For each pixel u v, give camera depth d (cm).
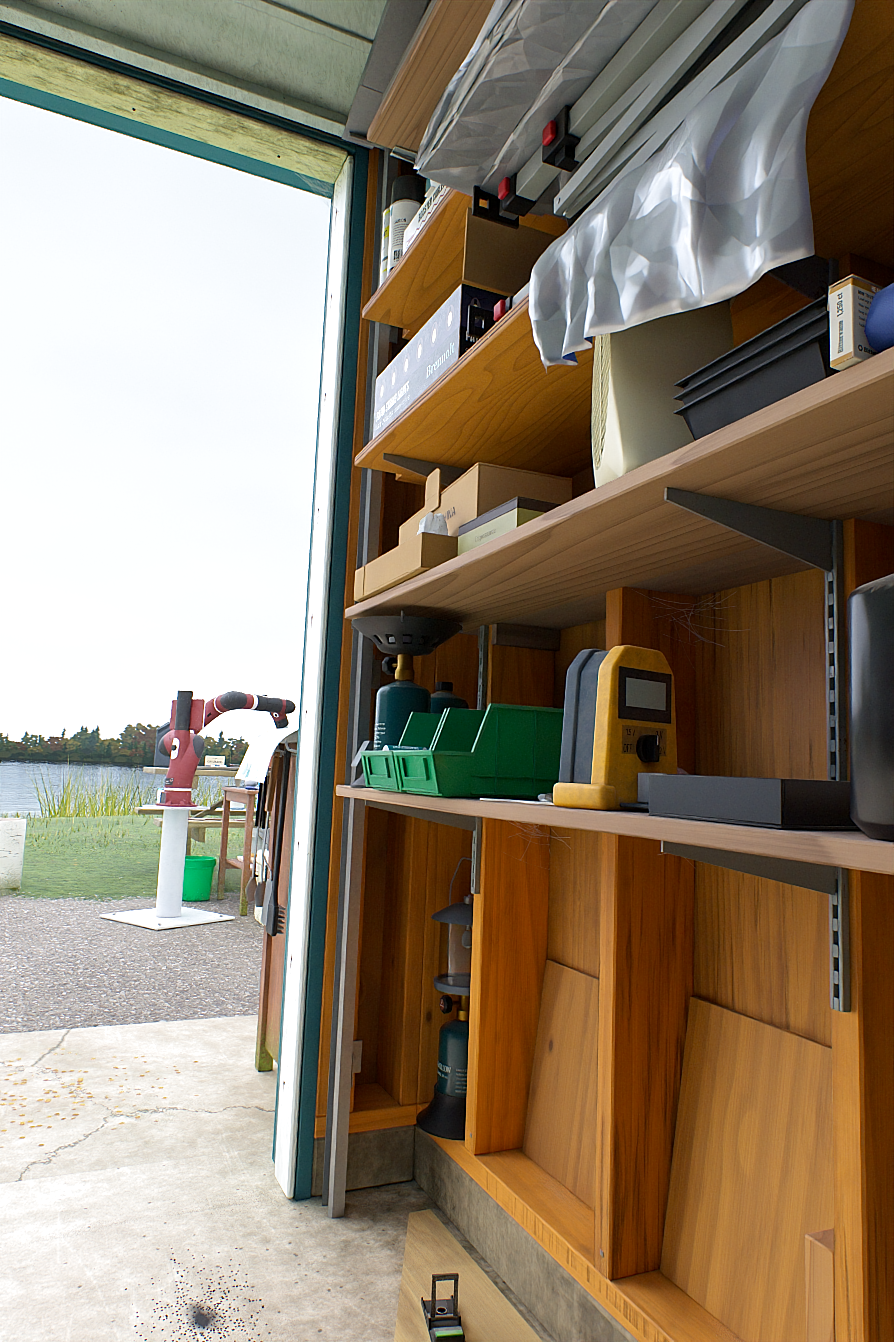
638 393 89.0
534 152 116.2
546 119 110.5
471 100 107.5
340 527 181.8
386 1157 172.9
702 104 74.1
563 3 93.1
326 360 193.8
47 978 320.8
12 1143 184.6
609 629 130.3
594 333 86.6
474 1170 152.9
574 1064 147.6
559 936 160.5
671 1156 122.9
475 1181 153.0
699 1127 119.1
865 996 86.3
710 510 86.4
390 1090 180.0
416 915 180.3
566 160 109.1
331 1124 165.8
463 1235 155.4
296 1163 166.5
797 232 66.8
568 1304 124.7
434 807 120.8
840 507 88.5
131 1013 282.3
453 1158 160.4
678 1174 120.6
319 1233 154.1
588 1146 140.0
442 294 163.2
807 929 109.9
